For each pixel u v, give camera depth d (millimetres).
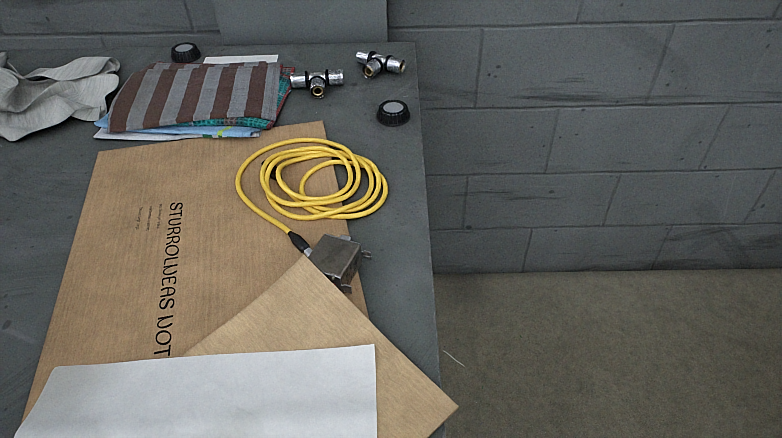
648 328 1519
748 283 1628
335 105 817
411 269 579
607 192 1445
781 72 1202
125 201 661
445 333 1519
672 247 1599
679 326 1522
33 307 552
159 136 757
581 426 1319
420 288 560
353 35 976
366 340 503
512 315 1559
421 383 475
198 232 620
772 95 1242
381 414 454
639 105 1258
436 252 1607
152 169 706
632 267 1661
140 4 1085
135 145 752
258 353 494
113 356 504
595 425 1321
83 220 638
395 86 854
